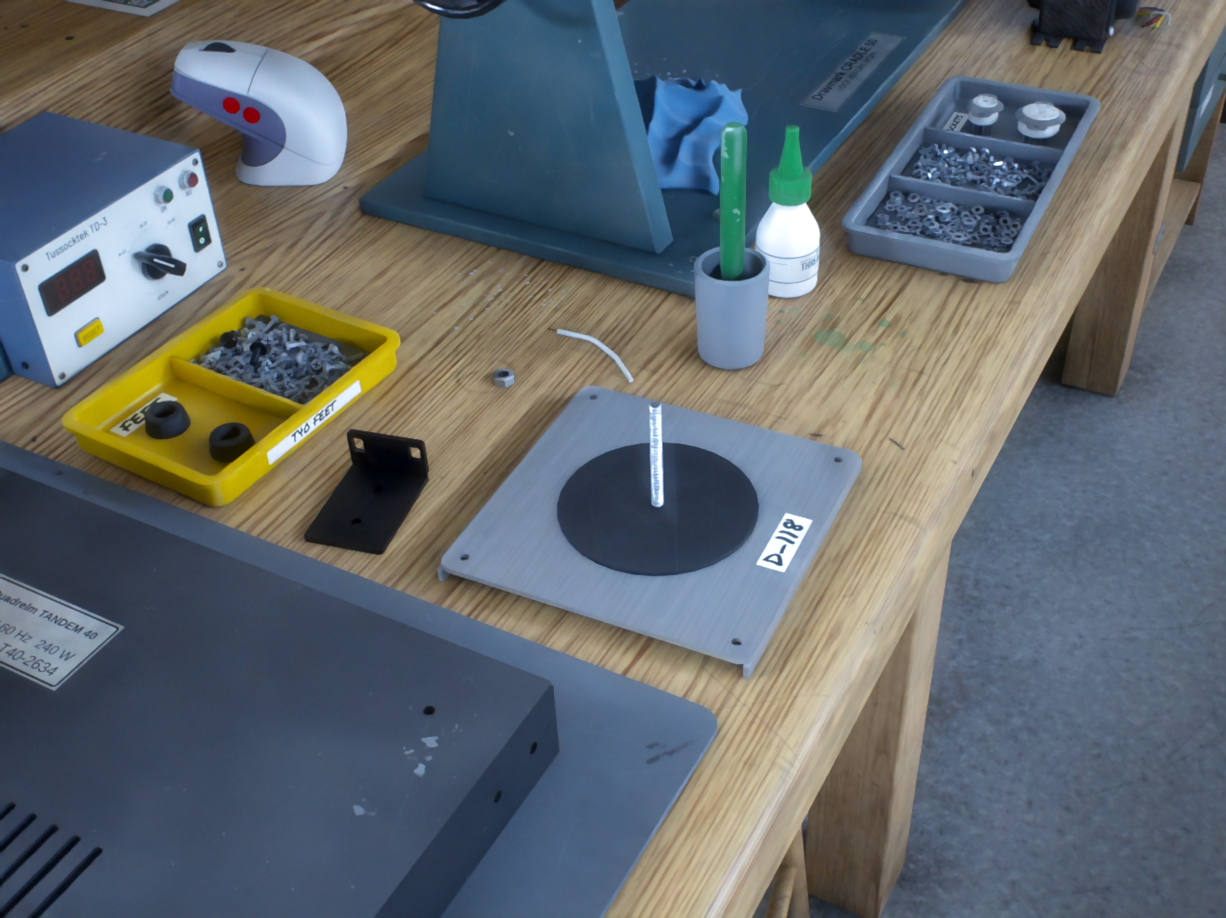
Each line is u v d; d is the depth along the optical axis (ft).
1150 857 5.257
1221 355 7.717
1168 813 5.406
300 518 2.383
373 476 2.448
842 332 2.758
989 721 5.787
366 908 1.616
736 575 2.186
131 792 1.757
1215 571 6.418
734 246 2.539
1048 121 3.246
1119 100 3.509
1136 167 3.306
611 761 1.946
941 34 3.864
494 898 1.784
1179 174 8.654
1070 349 7.415
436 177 3.107
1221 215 8.884
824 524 2.271
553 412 2.589
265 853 1.679
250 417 2.588
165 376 2.677
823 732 2.018
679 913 1.769
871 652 2.145
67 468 2.495
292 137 3.226
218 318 2.751
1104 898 5.129
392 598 2.211
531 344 2.764
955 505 2.415
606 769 1.936
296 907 1.620
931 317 2.788
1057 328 2.878
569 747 1.968
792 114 3.423
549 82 2.815
